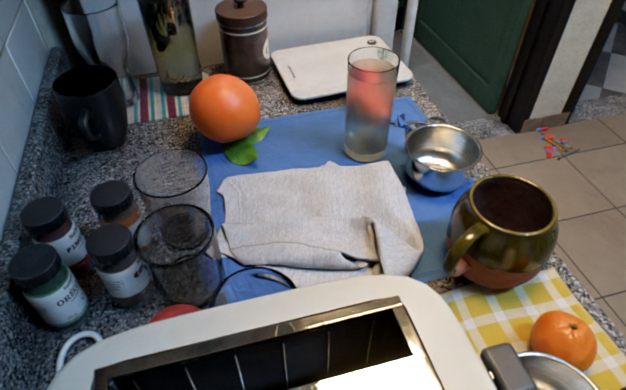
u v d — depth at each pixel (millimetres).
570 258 1674
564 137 2167
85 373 262
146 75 847
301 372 320
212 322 284
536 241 455
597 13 1829
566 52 1926
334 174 634
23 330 455
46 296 441
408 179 650
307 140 712
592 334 438
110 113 643
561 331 432
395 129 728
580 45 1920
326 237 557
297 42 915
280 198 612
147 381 272
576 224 1787
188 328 281
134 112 763
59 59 752
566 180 1961
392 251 522
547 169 2010
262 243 554
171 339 276
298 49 879
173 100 788
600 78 2533
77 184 645
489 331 487
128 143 708
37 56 719
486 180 507
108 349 272
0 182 518
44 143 611
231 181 635
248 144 689
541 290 521
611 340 479
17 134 588
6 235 489
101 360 267
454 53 2484
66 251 499
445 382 258
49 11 844
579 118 2273
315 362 315
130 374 262
